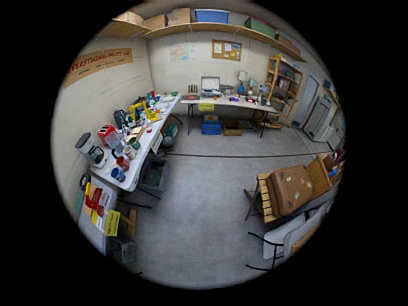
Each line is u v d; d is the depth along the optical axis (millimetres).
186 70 1634
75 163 337
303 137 1850
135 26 362
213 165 1420
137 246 473
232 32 868
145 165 1208
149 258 380
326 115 889
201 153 1592
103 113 740
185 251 547
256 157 1491
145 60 1278
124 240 425
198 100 1415
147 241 574
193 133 1964
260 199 818
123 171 545
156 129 894
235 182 1198
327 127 1034
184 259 456
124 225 630
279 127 2020
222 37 1029
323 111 985
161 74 1686
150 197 1035
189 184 1207
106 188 417
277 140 1777
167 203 1001
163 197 1056
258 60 1237
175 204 999
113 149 513
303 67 808
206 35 1032
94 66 350
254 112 2040
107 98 751
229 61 1407
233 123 2036
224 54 1303
